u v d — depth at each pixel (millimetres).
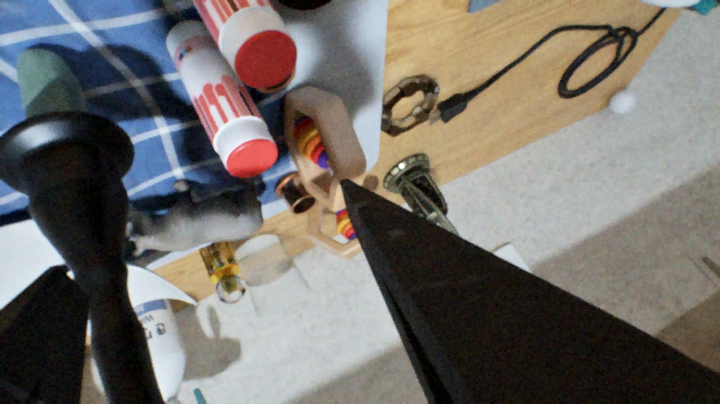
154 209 403
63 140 202
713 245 713
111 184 203
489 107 625
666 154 797
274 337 648
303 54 344
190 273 592
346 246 547
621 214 740
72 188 191
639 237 720
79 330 81
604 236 721
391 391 612
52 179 191
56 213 188
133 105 307
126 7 253
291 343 643
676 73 891
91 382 620
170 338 544
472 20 460
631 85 876
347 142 329
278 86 313
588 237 721
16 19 232
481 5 439
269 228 598
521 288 50
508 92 617
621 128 826
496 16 473
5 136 194
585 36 596
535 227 730
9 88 258
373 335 648
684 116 838
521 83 614
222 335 649
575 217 738
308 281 688
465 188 766
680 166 785
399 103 514
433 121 566
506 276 52
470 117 621
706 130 822
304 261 704
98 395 612
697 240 717
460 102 547
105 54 269
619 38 612
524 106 675
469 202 753
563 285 683
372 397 608
